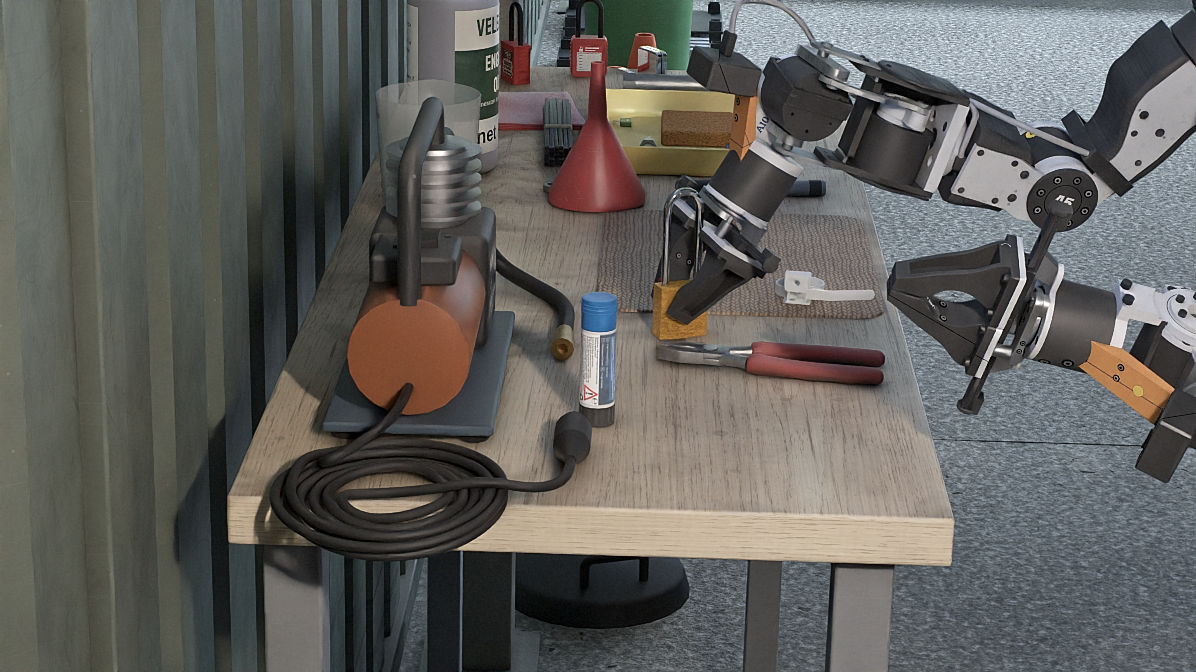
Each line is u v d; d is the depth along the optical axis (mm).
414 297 1739
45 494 1388
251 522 1680
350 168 2753
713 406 1855
